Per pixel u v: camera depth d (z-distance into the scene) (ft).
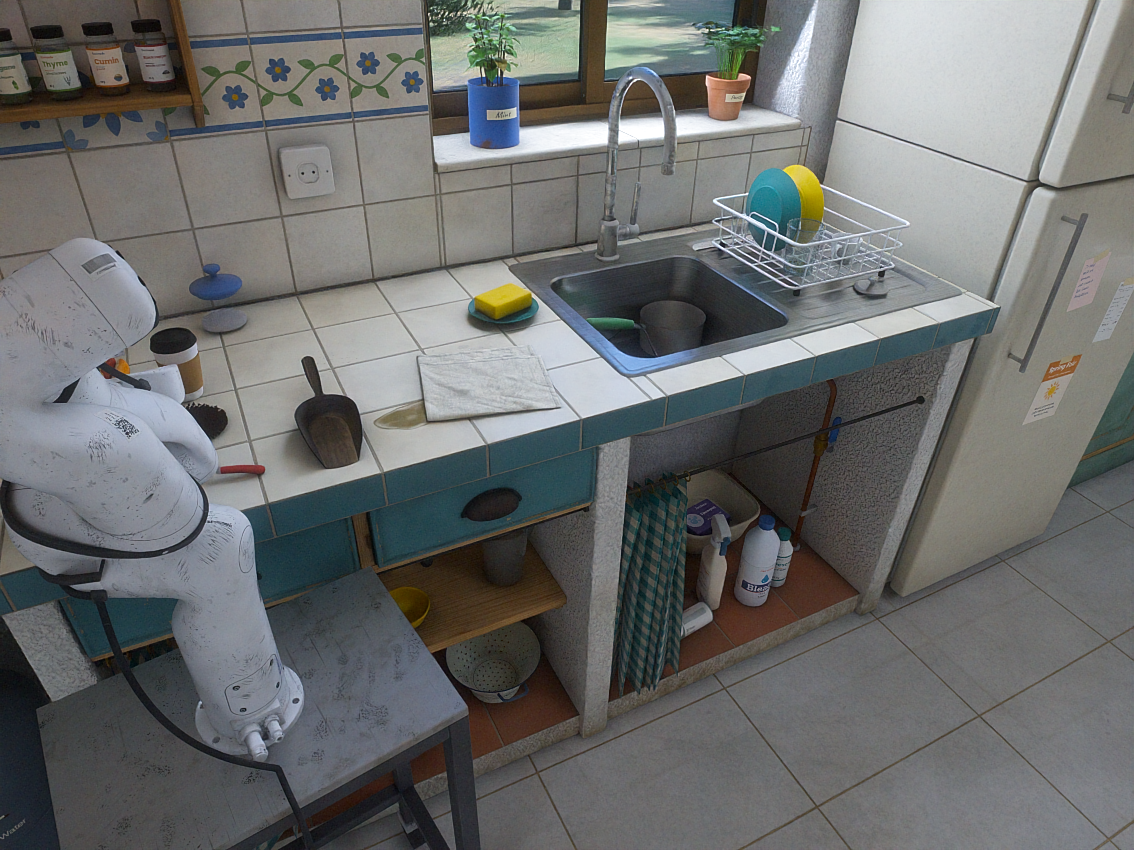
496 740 5.459
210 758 2.893
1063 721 5.905
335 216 4.834
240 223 4.603
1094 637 6.591
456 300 4.956
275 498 3.334
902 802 5.361
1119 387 7.666
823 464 6.705
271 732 2.875
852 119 5.967
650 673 5.613
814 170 6.450
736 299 5.261
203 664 2.679
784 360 4.393
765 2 6.057
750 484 7.773
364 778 2.937
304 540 3.620
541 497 4.180
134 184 4.239
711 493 7.618
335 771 2.863
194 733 2.977
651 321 5.775
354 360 4.311
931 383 5.455
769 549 6.144
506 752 5.471
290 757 2.905
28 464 1.725
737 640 6.228
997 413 5.778
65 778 2.810
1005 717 5.932
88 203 4.186
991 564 7.307
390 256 5.137
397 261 5.178
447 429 3.780
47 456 1.743
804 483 7.001
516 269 5.338
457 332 4.600
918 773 5.543
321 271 4.979
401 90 4.615
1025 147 4.798
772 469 7.383
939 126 5.305
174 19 3.589
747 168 6.080
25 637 3.225
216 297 4.400
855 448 6.303
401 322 4.702
